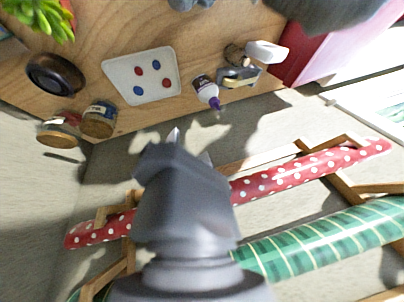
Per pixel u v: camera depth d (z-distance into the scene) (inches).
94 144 17.50
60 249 9.80
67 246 6.84
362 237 4.83
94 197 12.33
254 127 14.18
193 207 2.21
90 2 5.95
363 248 4.70
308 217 8.29
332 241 4.98
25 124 9.95
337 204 8.39
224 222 2.65
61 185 11.49
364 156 6.90
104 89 10.46
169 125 17.01
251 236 8.30
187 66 10.76
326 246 4.91
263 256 5.22
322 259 4.72
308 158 7.58
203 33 8.71
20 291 7.09
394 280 5.90
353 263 6.57
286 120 13.96
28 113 10.37
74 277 8.48
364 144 6.77
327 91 15.71
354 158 6.89
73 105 10.90
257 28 9.27
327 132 12.04
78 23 6.49
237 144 13.19
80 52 7.67
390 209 5.29
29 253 8.00
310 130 12.56
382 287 5.85
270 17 8.77
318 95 15.33
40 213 9.28
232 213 3.28
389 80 14.35
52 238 9.52
